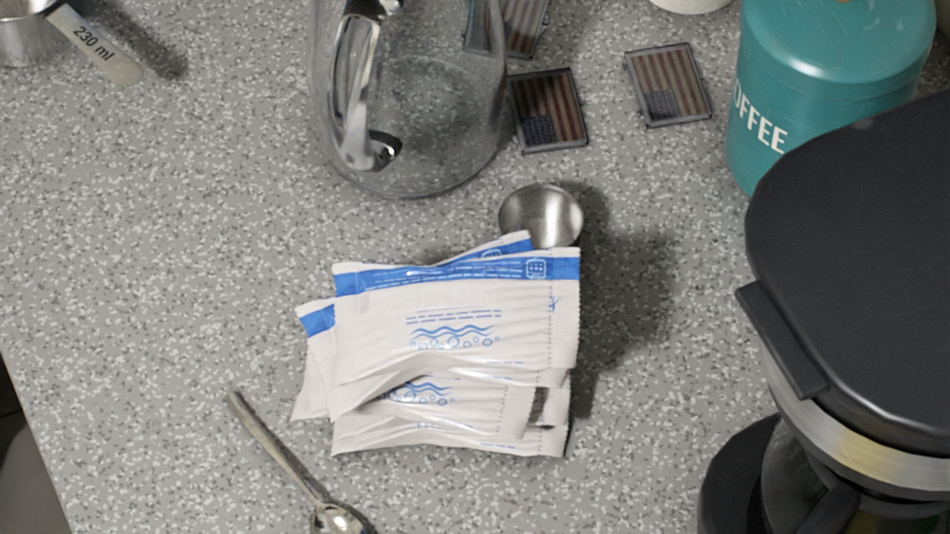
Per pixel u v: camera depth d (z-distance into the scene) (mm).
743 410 1229
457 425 1170
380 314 1150
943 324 918
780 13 1203
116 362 1246
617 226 1299
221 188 1315
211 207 1307
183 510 1194
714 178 1319
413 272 1157
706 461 1211
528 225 1298
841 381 904
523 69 1366
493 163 1325
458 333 1133
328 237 1295
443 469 1209
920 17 1204
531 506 1196
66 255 1288
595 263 1285
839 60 1186
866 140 972
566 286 1147
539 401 1195
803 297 926
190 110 1348
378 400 1178
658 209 1306
